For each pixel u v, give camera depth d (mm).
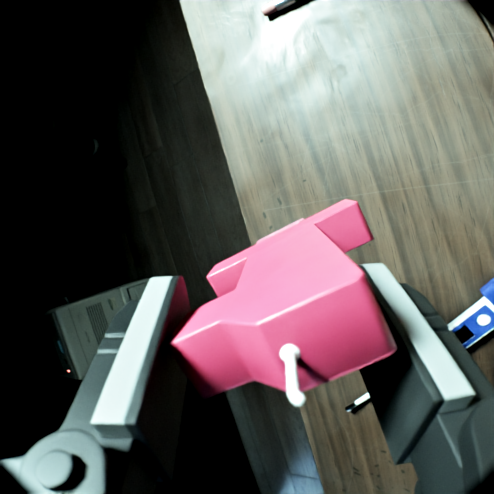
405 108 148
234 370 51
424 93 142
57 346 1098
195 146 1158
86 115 1333
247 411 1289
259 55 186
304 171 186
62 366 1116
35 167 1043
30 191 1285
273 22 176
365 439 198
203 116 1110
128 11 1222
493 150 130
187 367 52
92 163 1247
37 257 1291
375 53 150
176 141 1207
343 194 176
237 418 1334
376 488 199
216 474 1131
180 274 1347
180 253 1320
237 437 1348
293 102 181
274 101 187
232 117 206
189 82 1114
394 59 145
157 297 59
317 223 88
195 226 1239
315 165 181
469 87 130
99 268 1542
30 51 1250
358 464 204
